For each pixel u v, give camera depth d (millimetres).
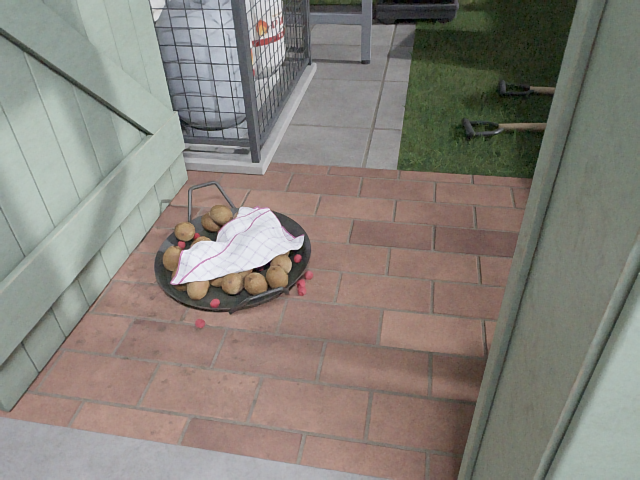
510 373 531
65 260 1110
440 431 971
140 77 1350
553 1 3122
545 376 406
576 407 353
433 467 917
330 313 1213
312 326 1184
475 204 1531
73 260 1135
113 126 1260
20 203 996
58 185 1093
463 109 2026
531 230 457
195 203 1589
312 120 2000
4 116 937
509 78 2245
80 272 1195
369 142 1851
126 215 1318
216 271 1249
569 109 387
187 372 1097
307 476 913
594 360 323
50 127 1053
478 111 2008
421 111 2026
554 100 410
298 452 950
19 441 987
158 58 1426
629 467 360
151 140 1397
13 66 945
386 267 1333
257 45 2004
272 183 1661
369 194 1591
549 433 383
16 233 995
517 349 509
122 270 1360
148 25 1361
